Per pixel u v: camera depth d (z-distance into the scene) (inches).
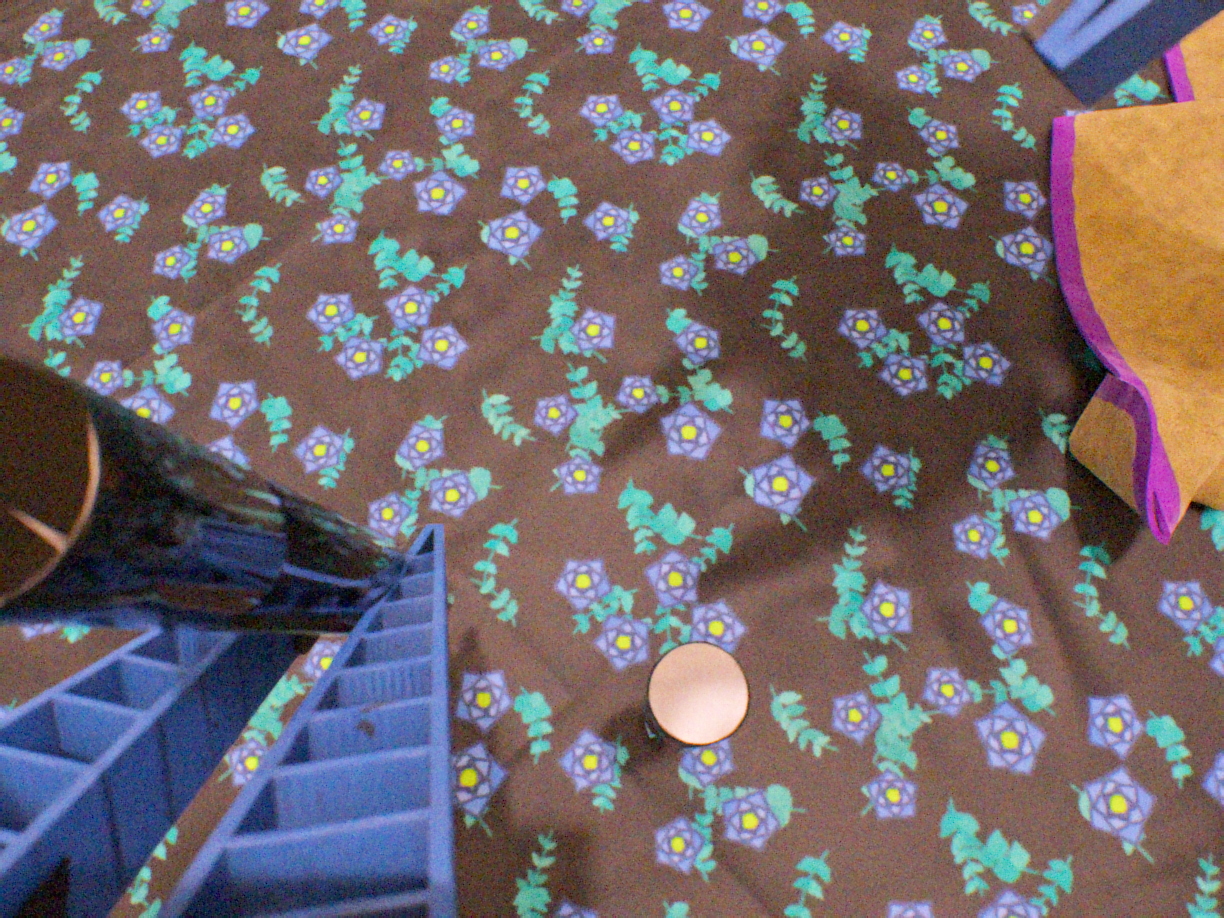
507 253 11.95
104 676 3.65
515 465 10.83
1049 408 10.94
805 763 9.49
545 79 13.05
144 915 9.07
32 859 2.47
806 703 9.72
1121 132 12.03
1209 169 11.90
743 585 10.22
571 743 9.63
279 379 11.33
